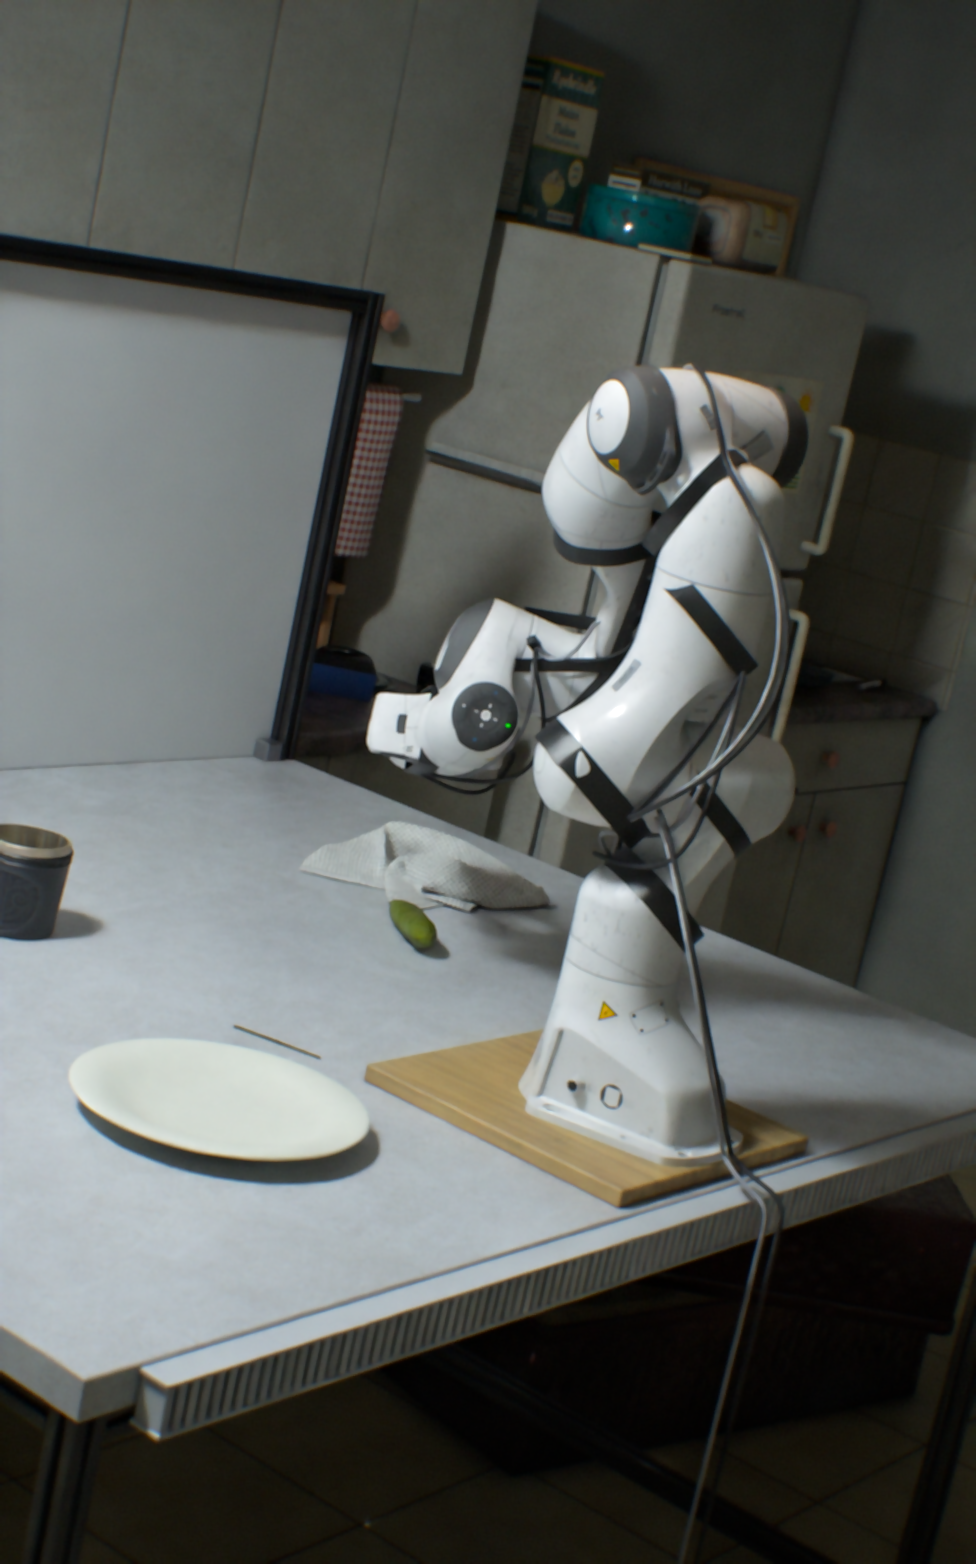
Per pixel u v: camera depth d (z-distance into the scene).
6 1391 1.823
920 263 5.493
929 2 5.449
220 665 3.545
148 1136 2.136
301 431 3.527
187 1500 3.391
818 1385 4.007
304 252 3.991
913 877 5.580
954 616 5.486
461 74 4.148
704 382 2.311
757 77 5.341
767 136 5.433
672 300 4.191
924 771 5.550
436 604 4.532
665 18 5.040
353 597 4.652
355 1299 1.968
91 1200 2.043
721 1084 2.405
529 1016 2.739
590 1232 2.197
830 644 5.680
